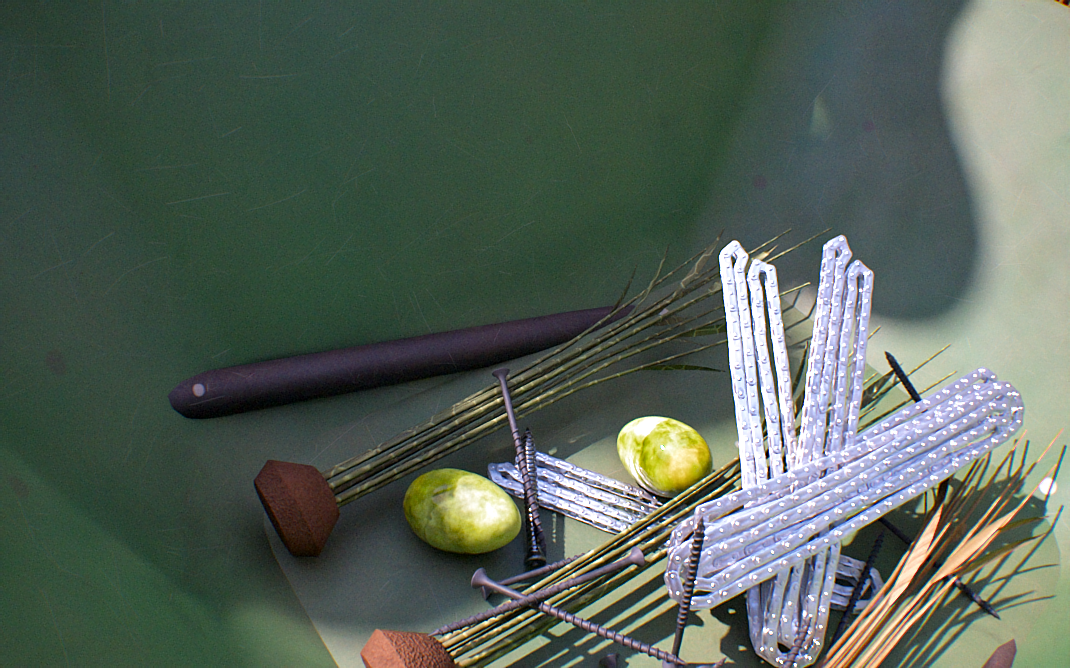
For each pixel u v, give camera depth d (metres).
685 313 0.523
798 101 0.585
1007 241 0.489
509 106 0.450
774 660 0.313
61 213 0.308
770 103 0.582
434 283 0.449
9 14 0.275
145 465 0.323
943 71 0.555
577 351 0.426
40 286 0.297
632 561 0.317
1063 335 0.448
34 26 0.284
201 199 0.355
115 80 0.314
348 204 0.404
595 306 0.511
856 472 0.332
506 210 0.467
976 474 0.430
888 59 0.579
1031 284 0.470
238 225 0.370
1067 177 0.478
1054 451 0.425
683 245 0.558
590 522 0.381
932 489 0.418
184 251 0.356
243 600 0.307
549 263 0.497
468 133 0.438
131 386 0.333
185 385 0.360
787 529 0.325
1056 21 0.516
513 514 0.343
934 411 0.355
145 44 0.319
